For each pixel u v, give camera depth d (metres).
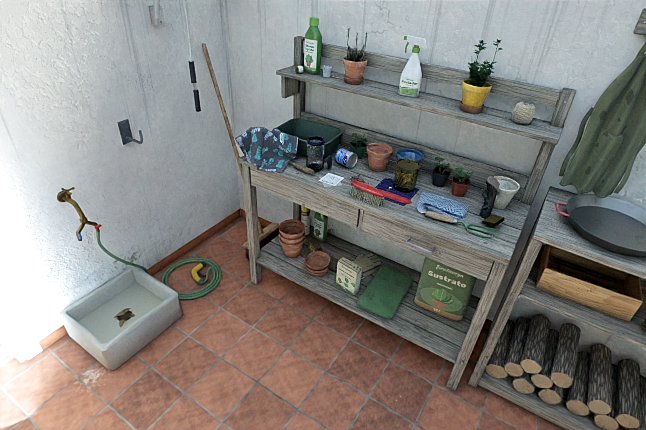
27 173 1.662
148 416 1.758
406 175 1.728
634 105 1.375
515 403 1.861
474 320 1.662
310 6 1.943
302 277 2.248
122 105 1.925
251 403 1.834
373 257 2.383
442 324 2.015
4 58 1.453
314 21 1.845
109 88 1.840
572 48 1.447
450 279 1.917
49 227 1.823
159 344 2.072
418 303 2.094
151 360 1.991
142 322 1.984
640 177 1.514
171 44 2.036
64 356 1.980
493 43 1.538
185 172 2.423
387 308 2.049
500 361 1.859
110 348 1.860
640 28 1.300
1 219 1.635
